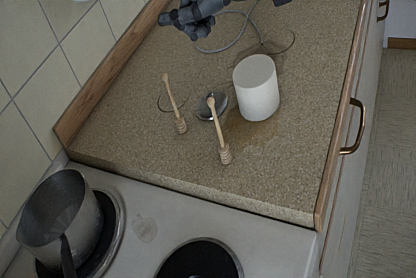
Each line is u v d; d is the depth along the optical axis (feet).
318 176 1.743
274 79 2.013
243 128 2.112
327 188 1.700
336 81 2.097
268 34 2.615
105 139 2.482
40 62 2.355
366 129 4.316
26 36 2.240
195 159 2.086
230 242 1.793
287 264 1.625
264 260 1.675
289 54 2.394
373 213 4.738
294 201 1.704
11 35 2.146
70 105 2.583
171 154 2.176
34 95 2.341
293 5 2.749
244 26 2.761
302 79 2.204
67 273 1.582
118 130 2.496
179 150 2.174
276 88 2.059
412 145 5.154
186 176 2.028
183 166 2.083
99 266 1.939
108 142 2.451
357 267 4.381
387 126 5.516
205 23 1.840
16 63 2.199
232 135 2.106
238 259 1.716
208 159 2.052
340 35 2.345
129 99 2.685
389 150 5.243
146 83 2.741
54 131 2.483
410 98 5.691
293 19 2.632
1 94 2.129
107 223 2.097
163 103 2.515
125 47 3.000
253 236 1.771
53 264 1.890
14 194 2.273
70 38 2.555
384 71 6.250
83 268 1.950
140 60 2.985
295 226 1.730
